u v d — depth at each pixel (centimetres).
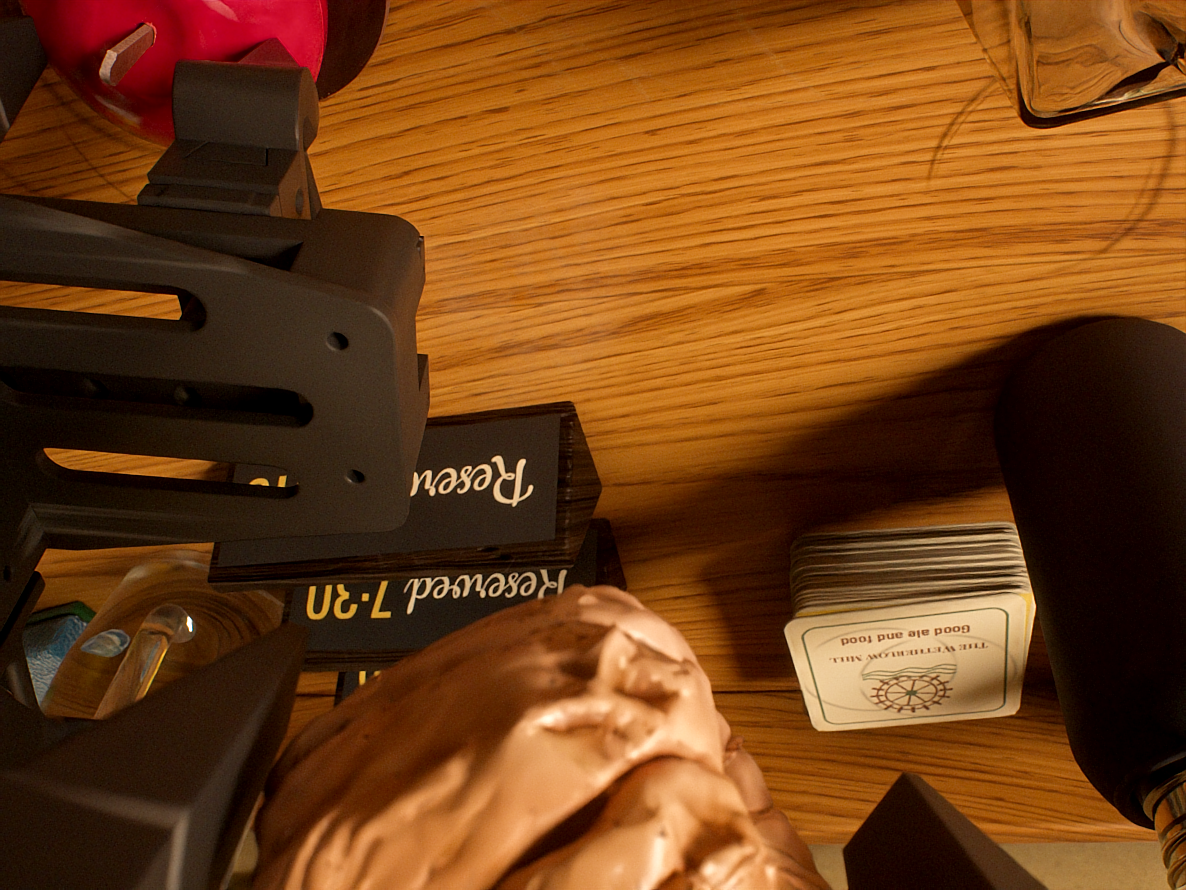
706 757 5.1
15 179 27.1
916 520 36.2
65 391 13.6
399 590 38.2
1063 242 26.2
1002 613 33.9
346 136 25.4
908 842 6.7
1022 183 24.9
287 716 6.1
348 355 11.4
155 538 14.1
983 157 24.4
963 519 36.0
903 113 23.7
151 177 12.2
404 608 37.9
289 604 39.0
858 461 34.0
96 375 13.4
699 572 40.1
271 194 12.4
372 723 5.0
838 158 24.8
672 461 34.8
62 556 43.3
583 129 24.8
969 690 38.4
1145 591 21.4
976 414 31.7
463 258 28.4
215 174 12.4
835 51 22.6
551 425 32.5
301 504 13.5
